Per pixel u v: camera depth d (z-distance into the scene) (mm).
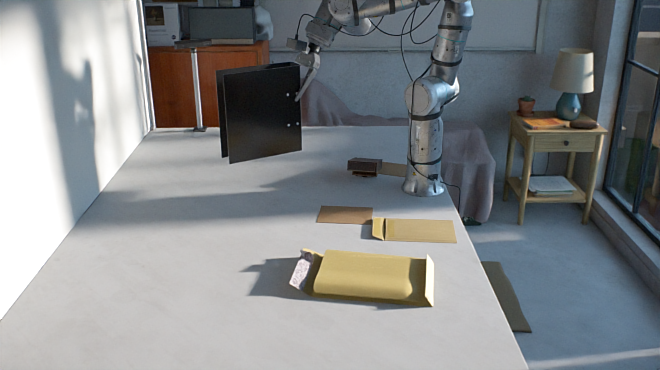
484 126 3931
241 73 2115
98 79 2336
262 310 1646
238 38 3300
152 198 2301
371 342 1521
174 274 1811
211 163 2625
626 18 3441
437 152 2270
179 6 3631
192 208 2221
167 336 1543
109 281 1776
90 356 1470
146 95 2980
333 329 1569
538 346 2631
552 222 3700
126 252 1930
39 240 1834
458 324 1586
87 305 1665
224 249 1948
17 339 1528
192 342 1521
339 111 3800
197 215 2169
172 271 1827
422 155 2262
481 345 1507
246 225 2098
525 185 3563
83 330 1563
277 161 2644
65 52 2032
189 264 1864
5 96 1639
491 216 3777
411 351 1488
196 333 1554
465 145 3564
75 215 2108
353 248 1952
